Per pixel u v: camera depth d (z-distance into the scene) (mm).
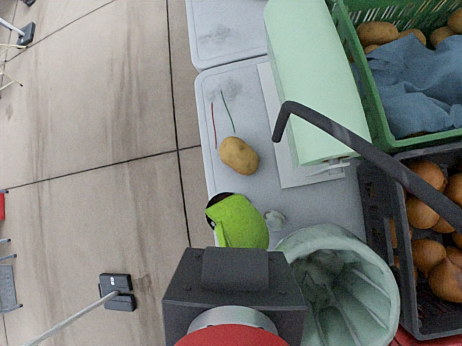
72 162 1566
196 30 589
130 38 1580
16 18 2124
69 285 1457
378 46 377
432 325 260
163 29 1515
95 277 1407
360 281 347
